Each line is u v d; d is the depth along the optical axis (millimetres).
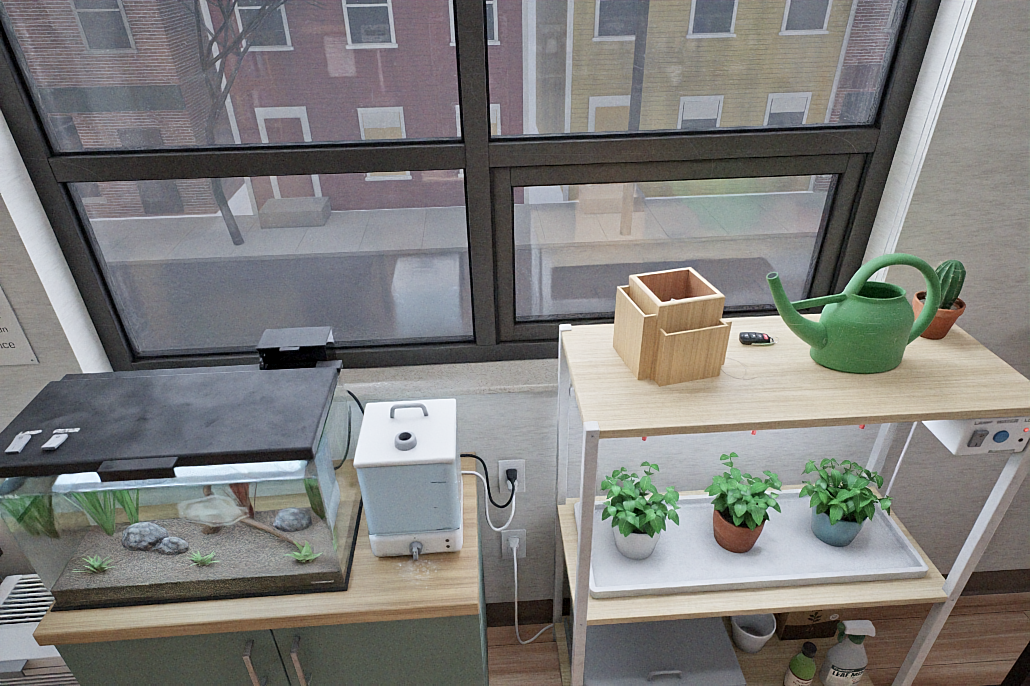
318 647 1327
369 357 1573
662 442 1655
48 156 1283
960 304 1297
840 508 1434
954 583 1379
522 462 1653
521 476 1679
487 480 1618
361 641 1326
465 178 1371
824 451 1709
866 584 1430
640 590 1400
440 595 1263
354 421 1555
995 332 1537
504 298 1522
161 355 1553
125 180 1328
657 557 1495
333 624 1253
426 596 1262
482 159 1334
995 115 1259
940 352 1274
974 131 1273
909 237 1388
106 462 1065
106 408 1188
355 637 1318
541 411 1576
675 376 1190
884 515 1565
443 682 1423
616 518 1454
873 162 1392
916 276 1441
